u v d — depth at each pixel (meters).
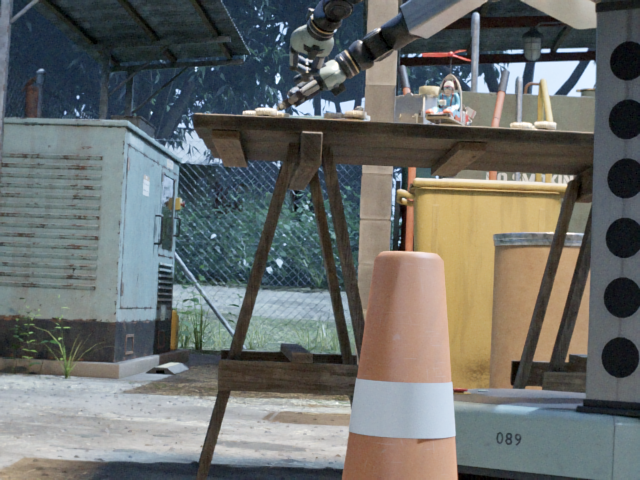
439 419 1.066
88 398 5.012
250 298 2.696
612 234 2.026
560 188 4.514
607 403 2.008
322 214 3.190
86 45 8.676
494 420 2.093
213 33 8.559
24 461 3.046
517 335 3.768
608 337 2.018
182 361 8.152
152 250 7.176
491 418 2.096
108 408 4.618
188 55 9.422
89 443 3.499
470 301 4.541
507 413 2.084
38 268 6.308
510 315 3.795
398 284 1.075
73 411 4.424
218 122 2.699
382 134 2.710
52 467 2.971
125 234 6.421
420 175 9.461
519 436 2.065
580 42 10.631
